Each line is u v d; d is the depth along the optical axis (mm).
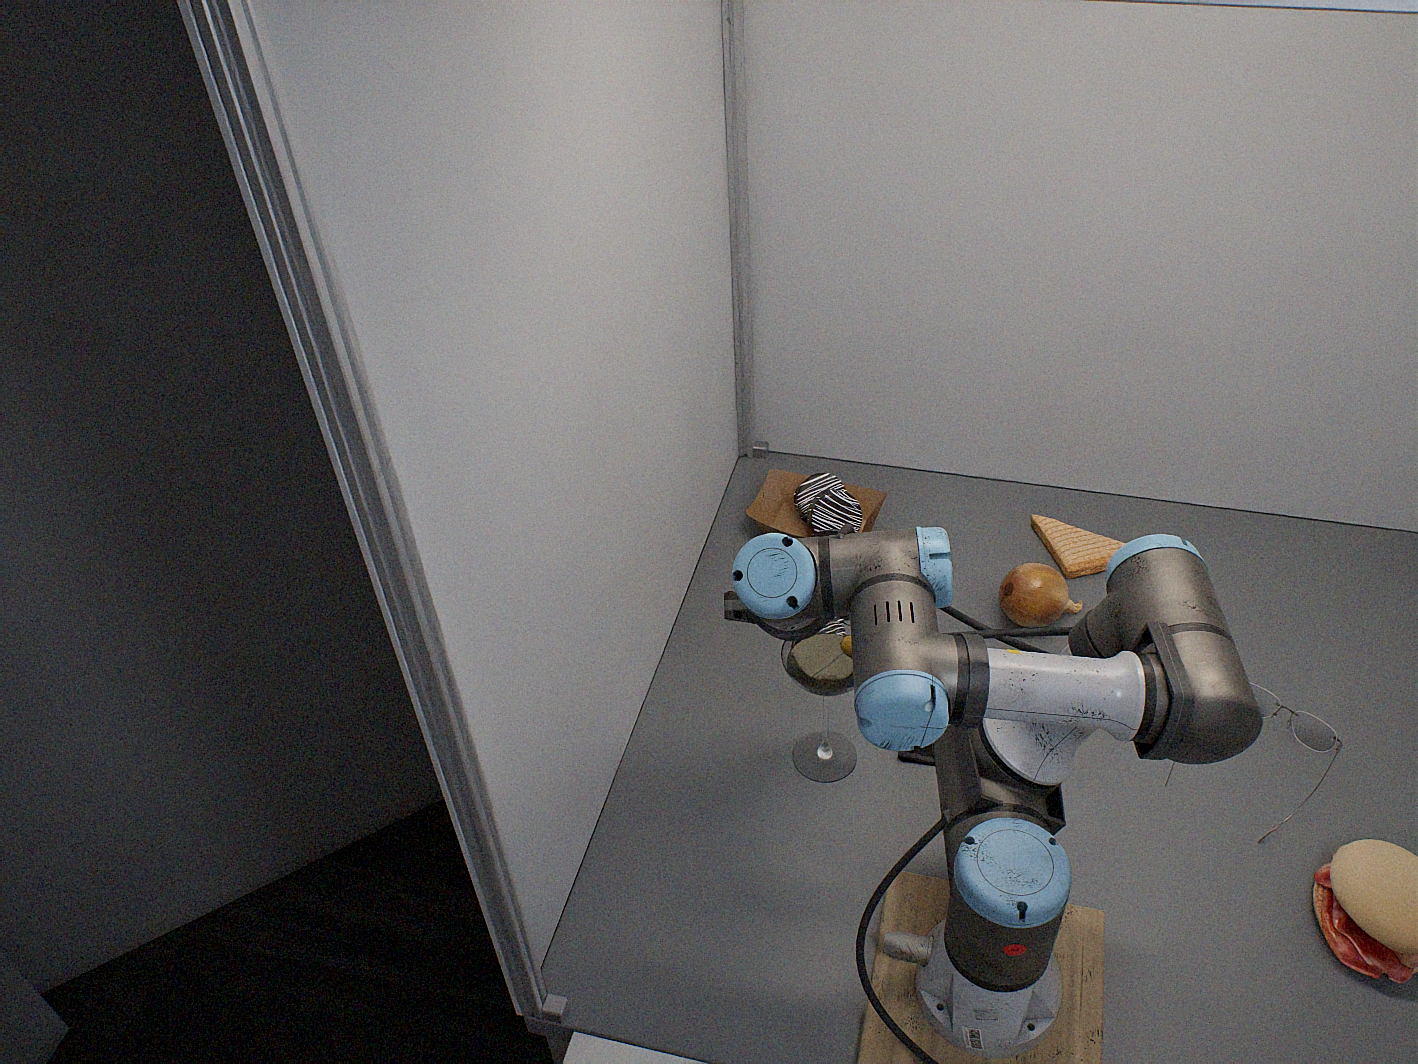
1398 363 1367
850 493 1571
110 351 1366
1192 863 1173
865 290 1477
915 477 1631
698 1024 1072
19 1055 1737
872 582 859
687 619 1448
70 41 1174
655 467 1267
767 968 1109
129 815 1768
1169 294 1380
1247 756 1265
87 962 1893
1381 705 1309
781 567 871
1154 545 903
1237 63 1198
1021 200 1349
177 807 1808
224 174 1322
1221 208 1299
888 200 1389
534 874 1062
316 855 2034
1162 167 1285
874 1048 1033
